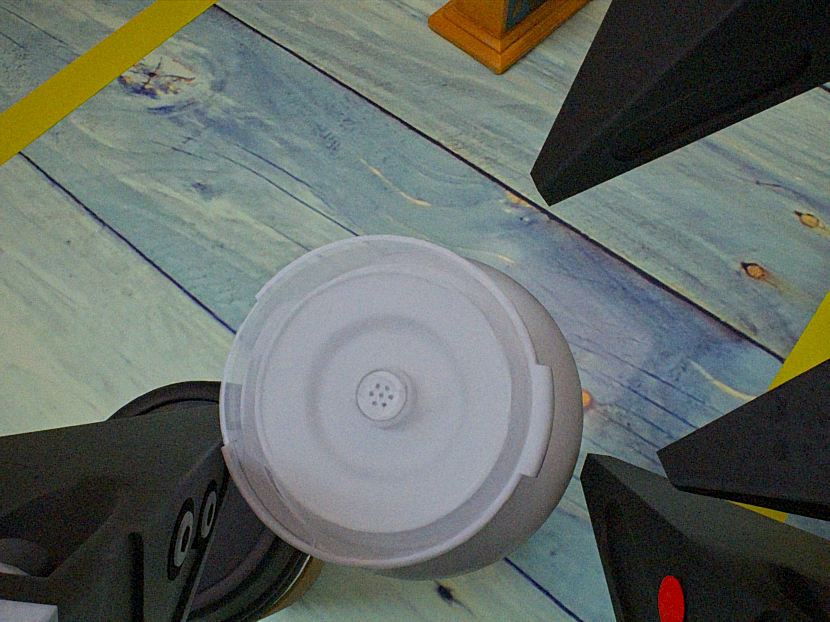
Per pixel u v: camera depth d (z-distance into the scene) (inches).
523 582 9.89
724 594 2.62
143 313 12.03
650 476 3.96
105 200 13.17
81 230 12.86
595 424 10.93
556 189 4.17
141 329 11.89
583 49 14.71
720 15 3.40
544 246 12.47
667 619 3.00
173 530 2.64
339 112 14.05
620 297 11.96
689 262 12.25
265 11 15.47
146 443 3.12
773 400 2.82
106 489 2.53
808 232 12.48
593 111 3.93
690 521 3.20
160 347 11.72
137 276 12.38
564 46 14.76
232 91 14.38
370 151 13.57
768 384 11.17
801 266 12.16
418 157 13.47
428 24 15.01
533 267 12.28
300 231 12.74
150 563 2.37
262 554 6.09
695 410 11.00
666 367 11.35
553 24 14.76
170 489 2.59
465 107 14.03
